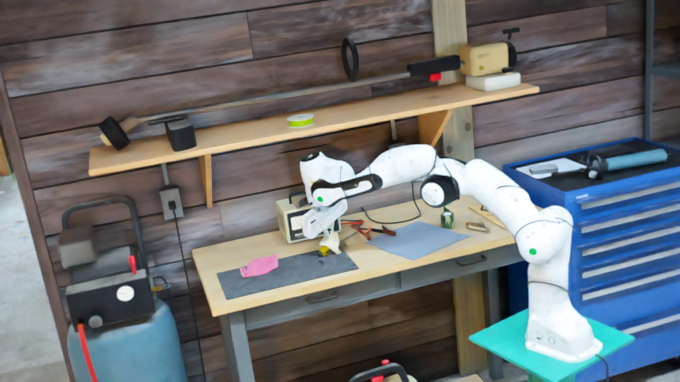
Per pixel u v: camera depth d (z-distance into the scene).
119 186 2.683
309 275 2.431
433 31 2.888
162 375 2.466
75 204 2.653
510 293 3.284
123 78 2.590
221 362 2.998
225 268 2.579
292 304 2.434
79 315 2.306
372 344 3.194
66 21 2.488
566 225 2.061
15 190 7.532
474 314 3.289
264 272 2.492
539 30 3.038
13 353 4.093
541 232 1.974
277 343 3.051
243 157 2.797
